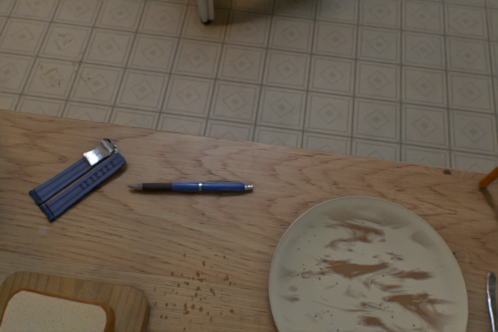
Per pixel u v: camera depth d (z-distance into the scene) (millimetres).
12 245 490
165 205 512
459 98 1472
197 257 488
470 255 494
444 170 535
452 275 468
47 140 543
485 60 1536
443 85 1491
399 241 490
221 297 472
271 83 1483
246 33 1566
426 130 1421
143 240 495
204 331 458
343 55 1534
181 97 1455
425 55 1540
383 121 1432
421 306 464
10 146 538
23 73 1483
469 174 534
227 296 472
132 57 1516
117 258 486
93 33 1555
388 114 1442
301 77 1495
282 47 1544
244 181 525
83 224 501
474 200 520
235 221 505
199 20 1586
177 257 488
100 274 479
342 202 497
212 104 1447
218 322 461
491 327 464
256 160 536
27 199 512
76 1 1612
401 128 1422
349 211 498
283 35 1565
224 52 1531
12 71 1485
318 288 471
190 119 1423
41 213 505
